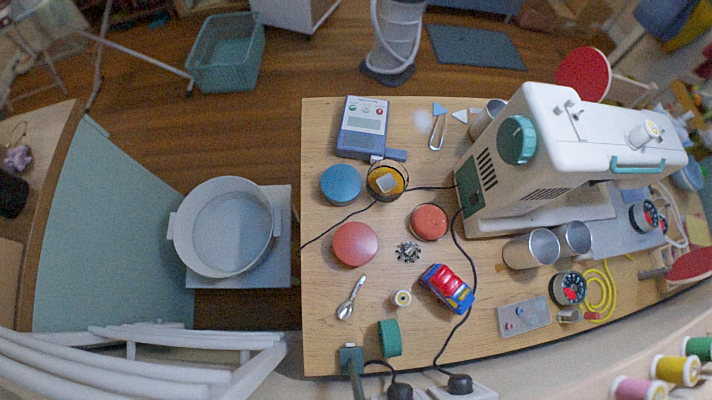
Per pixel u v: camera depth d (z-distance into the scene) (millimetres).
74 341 404
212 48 1708
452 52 1825
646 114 333
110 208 649
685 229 567
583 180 325
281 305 1194
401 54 1509
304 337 478
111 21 1753
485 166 459
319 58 1760
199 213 882
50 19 837
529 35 2006
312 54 1774
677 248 521
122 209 701
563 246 465
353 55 1779
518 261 488
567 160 287
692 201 611
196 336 529
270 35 1851
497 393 310
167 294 899
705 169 567
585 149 294
